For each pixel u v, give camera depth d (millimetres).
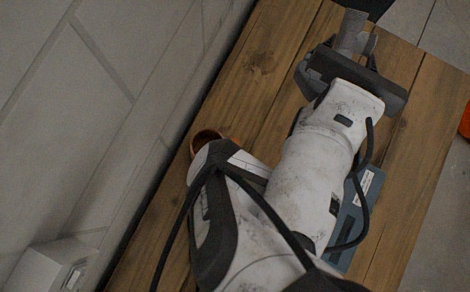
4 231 281
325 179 321
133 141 496
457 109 826
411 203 779
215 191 296
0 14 179
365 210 379
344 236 678
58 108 272
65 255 361
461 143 1732
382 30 849
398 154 797
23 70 215
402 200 779
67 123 296
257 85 803
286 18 837
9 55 198
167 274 719
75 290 417
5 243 291
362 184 698
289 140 370
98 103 335
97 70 303
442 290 1600
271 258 216
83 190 402
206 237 250
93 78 303
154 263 721
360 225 684
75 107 297
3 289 323
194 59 605
